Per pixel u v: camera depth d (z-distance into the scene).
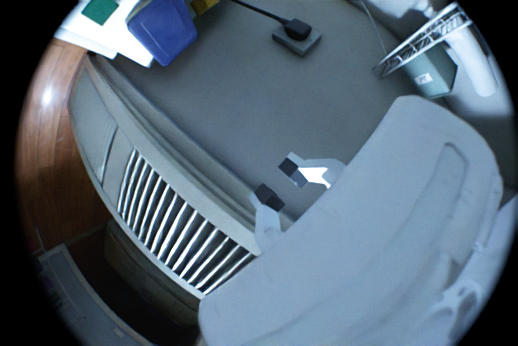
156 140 0.368
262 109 0.424
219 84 0.420
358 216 0.055
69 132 0.479
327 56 0.384
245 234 0.331
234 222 0.328
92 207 1.052
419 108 0.054
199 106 0.434
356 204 0.058
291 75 0.403
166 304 1.499
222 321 0.059
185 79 0.423
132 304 2.375
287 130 0.428
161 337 2.839
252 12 0.369
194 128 0.445
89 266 1.102
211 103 0.430
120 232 1.505
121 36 0.152
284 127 0.428
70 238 0.689
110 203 0.371
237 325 0.054
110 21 0.091
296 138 0.430
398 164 0.053
